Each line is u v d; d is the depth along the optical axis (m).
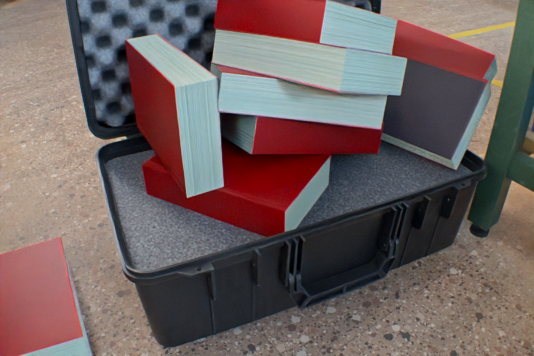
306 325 0.567
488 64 0.651
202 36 0.660
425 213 0.555
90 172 0.871
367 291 0.613
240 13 0.557
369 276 0.580
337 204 0.566
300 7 0.478
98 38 0.604
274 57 0.499
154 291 0.461
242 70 0.532
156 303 0.473
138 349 0.533
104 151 0.654
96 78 0.618
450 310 0.577
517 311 0.566
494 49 1.559
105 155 0.651
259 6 0.529
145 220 0.542
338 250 0.550
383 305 0.591
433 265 0.650
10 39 1.772
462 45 0.682
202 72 0.465
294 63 0.480
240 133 0.548
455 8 2.126
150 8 0.607
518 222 0.727
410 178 0.613
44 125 1.051
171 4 0.618
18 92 1.243
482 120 1.054
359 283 0.575
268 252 0.498
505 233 0.704
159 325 0.498
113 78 0.642
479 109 0.610
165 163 0.551
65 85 1.268
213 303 0.509
